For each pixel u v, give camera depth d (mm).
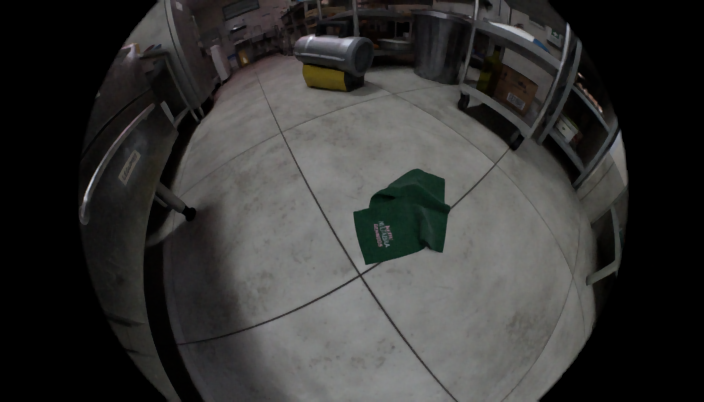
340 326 273
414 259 342
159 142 190
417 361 211
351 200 439
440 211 394
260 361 212
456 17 474
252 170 536
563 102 259
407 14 784
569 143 400
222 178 533
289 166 528
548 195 383
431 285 305
